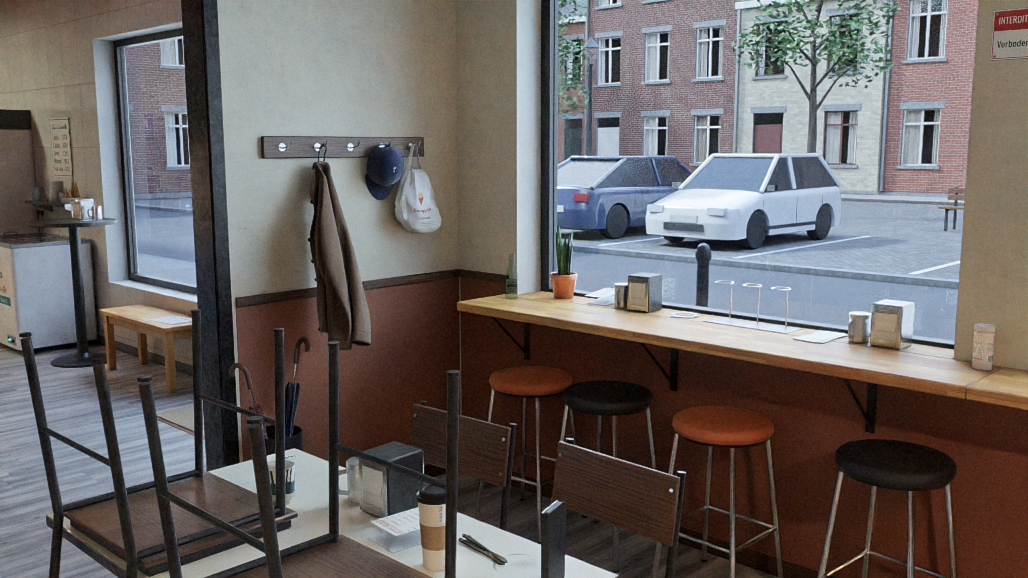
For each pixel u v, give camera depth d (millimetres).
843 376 2930
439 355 4586
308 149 3904
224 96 3629
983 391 2644
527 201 4343
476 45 4363
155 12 6495
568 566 1973
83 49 7385
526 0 4202
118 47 7331
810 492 3426
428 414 2875
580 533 3961
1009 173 2846
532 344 4324
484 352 4555
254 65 3707
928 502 3128
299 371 4008
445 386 4637
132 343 7357
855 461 2894
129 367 6966
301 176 3916
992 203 2889
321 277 3881
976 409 2988
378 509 2221
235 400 3787
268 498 1431
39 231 8403
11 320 7358
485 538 2115
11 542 3883
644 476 2334
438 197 4476
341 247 3895
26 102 8346
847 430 3299
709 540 3753
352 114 4069
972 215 2933
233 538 2048
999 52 2825
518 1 4167
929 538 3140
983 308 2941
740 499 3637
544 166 4366
